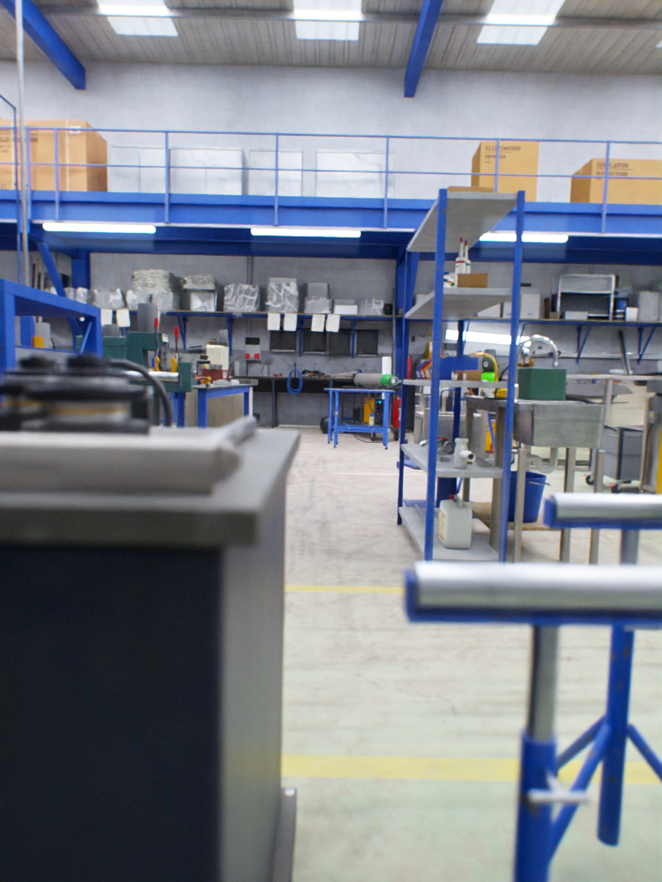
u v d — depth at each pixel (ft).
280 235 31.878
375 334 35.856
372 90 34.603
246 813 2.037
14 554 1.445
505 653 6.679
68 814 1.511
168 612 1.459
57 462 1.481
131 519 1.370
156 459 1.483
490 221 9.559
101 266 35.580
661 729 5.272
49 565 1.448
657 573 2.092
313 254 35.206
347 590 8.551
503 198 8.399
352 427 27.541
